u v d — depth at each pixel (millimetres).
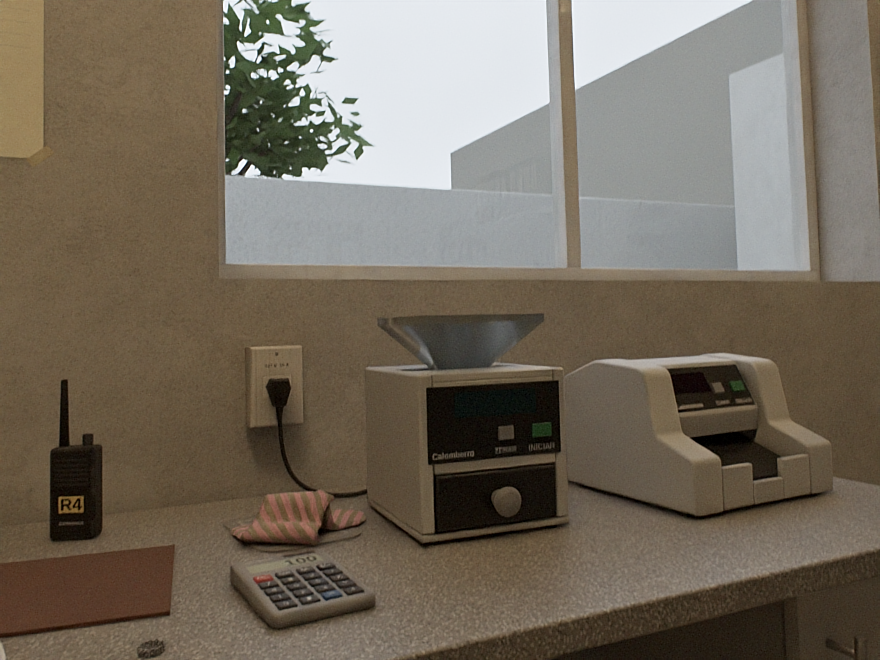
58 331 1069
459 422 884
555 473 931
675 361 1133
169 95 1152
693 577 739
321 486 1215
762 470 1037
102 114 1110
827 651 807
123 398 1099
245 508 1075
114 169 1112
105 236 1102
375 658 576
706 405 1080
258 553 856
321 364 1227
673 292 1550
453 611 667
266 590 683
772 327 1664
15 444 1038
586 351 1449
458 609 671
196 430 1139
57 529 928
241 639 618
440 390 877
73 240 1084
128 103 1126
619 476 1070
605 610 661
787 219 6925
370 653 585
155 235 1131
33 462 1046
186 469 1130
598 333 1464
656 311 1528
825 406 1720
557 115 1681
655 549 833
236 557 843
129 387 1103
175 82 1156
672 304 1547
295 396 1163
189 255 1150
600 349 1463
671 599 691
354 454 1241
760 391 1126
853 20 1902
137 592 725
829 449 1074
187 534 944
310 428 1213
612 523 945
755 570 755
